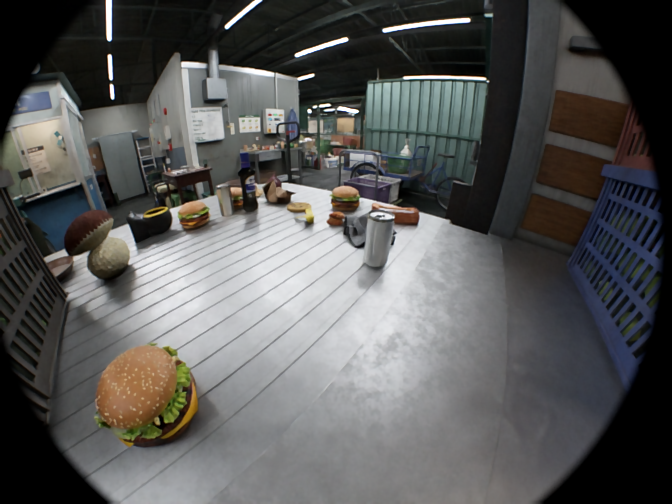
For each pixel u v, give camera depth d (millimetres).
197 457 129
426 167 3635
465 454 126
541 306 287
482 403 167
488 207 589
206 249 490
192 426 155
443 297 332
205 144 2983
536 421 134
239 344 259
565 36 241
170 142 3215
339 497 108
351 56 6972
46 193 1416
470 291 340
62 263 379
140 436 114
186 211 575
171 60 2134
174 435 132
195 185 3095
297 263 441
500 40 355
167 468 112
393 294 353
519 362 205
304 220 650
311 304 333
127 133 3673
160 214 542
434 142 3344
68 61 2538
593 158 314
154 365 150
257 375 221
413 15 3809
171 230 596
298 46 6328
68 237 268
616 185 248
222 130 3109
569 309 266
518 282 357
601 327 199
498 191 549
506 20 315
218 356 239
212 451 137
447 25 2256
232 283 377
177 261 438
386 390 200
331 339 273
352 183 2389
